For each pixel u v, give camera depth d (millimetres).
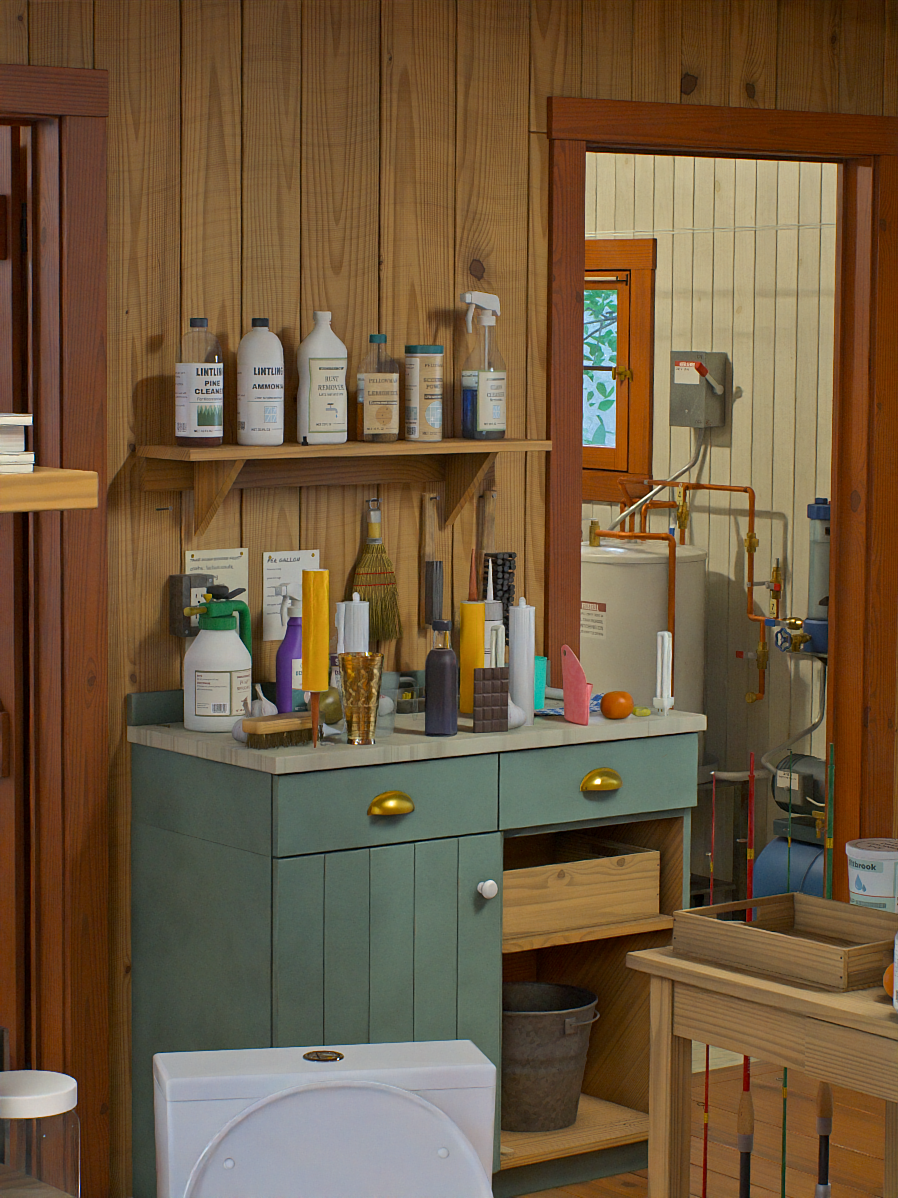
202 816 5601
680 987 4461
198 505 5793
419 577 6166
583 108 6297
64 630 5680
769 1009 4313
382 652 6126
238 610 5764
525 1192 5909
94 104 5613
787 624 8094
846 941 4567
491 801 5693
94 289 5645
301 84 5907
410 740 5606
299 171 5916
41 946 5796
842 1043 4170
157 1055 3540
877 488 6889
